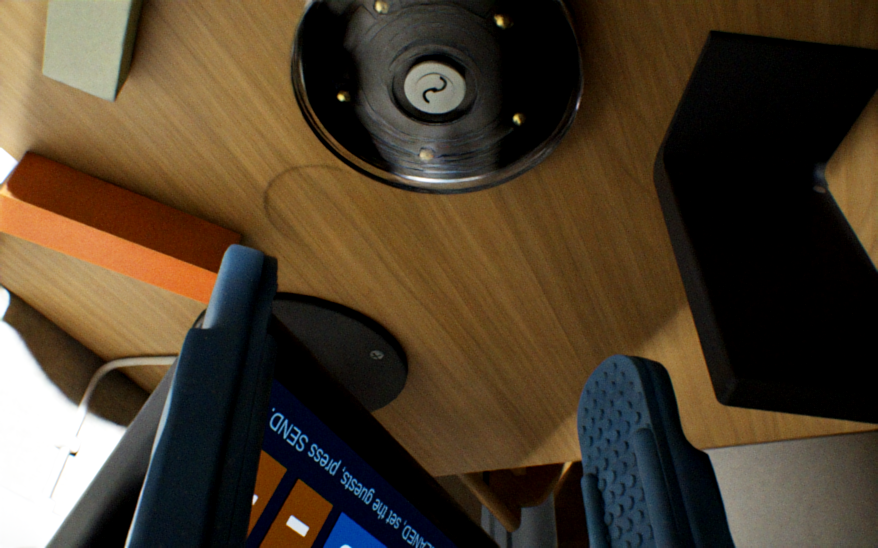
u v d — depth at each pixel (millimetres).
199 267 320
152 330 411
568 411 436
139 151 306
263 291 146
